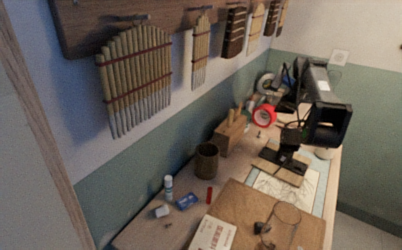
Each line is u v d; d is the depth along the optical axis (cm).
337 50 129.5
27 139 30.2
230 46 73.4
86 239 47.3
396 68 120.2
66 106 39.5
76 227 43.6
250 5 91.0
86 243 47.7
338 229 163.7
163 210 68.2
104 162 52.2
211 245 60.4
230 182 82.6
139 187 68.5
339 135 57.0
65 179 37.7
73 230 43.1
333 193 80.9
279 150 88.1
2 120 27.0
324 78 65.2
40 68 33.9
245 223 69.1
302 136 62.3
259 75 143.0
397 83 122.7
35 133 30.9
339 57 130.5
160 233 65.2
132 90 42.3
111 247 66.2
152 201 74.2
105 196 56.3
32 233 35.7
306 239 65.8
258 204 75.2
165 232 65.5
